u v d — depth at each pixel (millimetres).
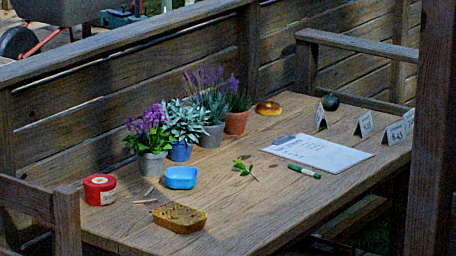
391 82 5387
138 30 3637
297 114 4091
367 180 3547
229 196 3391
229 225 3199
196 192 3415
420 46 2010
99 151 3677
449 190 2107
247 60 4225
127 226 3181
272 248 3130
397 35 5295
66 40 7895
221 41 4129
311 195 3406
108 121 3683
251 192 3421
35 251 3513
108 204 3314
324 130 3938
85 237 3168
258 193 3415
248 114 3874
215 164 3629
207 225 3196
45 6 6823
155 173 3514
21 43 6795
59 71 3431
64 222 2984
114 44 3520
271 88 4493
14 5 6998
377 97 5315
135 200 3352
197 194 3401
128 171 3563
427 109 2038
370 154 3716
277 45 4461
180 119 3591
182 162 3641
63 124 3499
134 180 3495
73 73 3487
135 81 3756
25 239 3462
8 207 3134
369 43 4263
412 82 5615
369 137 3888
